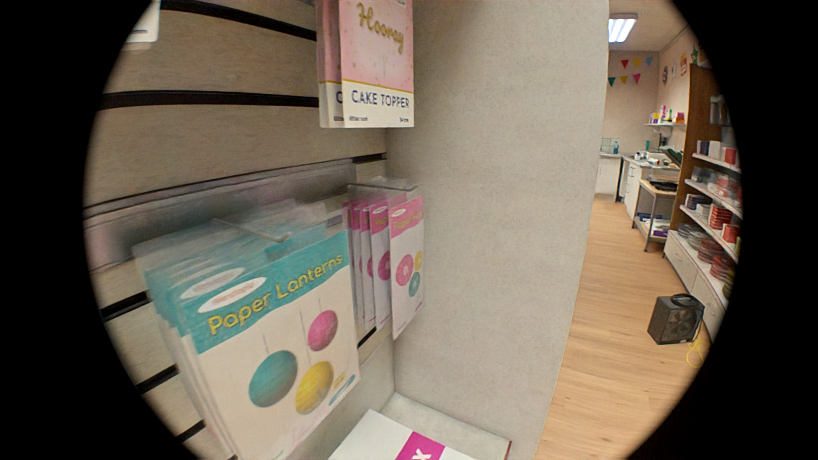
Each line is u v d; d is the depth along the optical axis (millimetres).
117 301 235
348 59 306
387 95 378
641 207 3829
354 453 513
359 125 337
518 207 518
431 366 716
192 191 304
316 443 523
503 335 594
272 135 381
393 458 505
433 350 699
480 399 665
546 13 420
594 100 420
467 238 583
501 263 559
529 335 565
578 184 460
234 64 319
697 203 2372
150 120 251
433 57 528
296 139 417
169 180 276
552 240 502
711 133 2431
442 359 692
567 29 412
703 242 2069
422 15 517
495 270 569
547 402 579
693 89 2430
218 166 322
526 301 552
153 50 239
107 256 225
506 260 553
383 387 743
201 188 313
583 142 442
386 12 352
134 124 238
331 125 327
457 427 692
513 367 600
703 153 2362
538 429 605
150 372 262
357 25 310
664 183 3125
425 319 688
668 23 3272
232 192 338
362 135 549
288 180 410
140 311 257
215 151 316
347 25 297
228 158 331
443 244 613
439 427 694
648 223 3325
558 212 486
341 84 333
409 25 404
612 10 3278
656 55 4760
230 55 313
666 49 4261
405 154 607
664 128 4135
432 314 673
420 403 772
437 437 667
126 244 242
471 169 544
